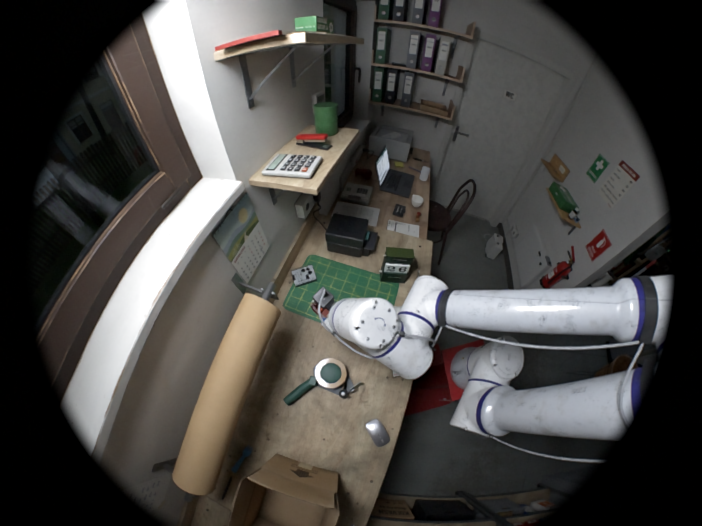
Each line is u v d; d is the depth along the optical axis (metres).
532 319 0.281
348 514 0.414
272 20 0.313
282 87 0.510
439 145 1.908
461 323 0.404
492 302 0.352
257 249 0.694
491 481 0.908
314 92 0.701
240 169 0.497
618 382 0.131
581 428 0.155
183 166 0.411
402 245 1.081
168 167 0.367
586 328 0.201
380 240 1.094
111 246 0.268
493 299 0.354
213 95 0.307
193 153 0.442
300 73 0.511
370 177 1.640
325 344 0.803
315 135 0.604
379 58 1.168
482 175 2.060
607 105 0.573
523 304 0.300
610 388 0.138
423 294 0.489
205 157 0.448
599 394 0.151
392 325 0.395
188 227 0.400
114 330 0.250
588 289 0.216
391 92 1.394
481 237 2.341
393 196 1.523
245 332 0.476
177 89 0.279
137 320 0.271
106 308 0.272
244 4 0.219
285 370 0.737
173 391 0.371
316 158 0.565
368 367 0.756
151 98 0.241
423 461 1.103
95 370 0.196
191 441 0.300
